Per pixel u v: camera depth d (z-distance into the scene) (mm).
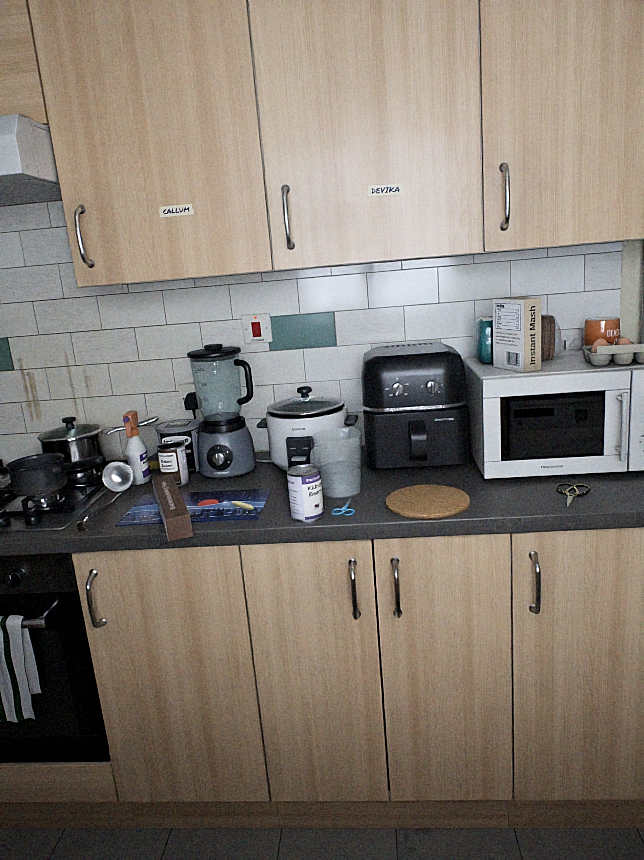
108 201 1513
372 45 1386
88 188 1509
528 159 1418
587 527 1311
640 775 1487
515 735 1486
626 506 1320
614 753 1477
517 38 1360
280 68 1412
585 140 1400
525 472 1498
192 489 1661
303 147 1449
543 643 1421
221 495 1588
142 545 1402
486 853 1569
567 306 1783
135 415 1730
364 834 1650
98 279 1562
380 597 1424
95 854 1660
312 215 1485
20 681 1486
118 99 1454
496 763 1510
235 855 1622
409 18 1367
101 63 1438
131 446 1718
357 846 1618
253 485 1651
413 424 1550
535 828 1625
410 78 1396
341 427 1677
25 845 1705
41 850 1685
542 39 1357
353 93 1413
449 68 1385
